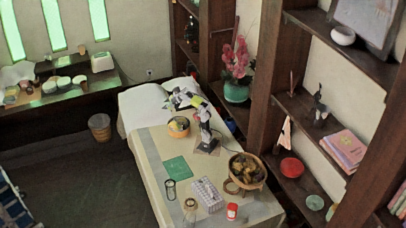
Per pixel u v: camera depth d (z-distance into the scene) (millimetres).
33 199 3086
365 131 1711
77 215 2974
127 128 2891
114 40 3907
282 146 2575
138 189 3247
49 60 3527
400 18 1194
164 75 4520
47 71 3703
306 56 2049
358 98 1710
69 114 4158
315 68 2027
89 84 3463
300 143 2421
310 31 1572
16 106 3184
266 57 2046
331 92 1933
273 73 2030
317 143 1776
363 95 1665
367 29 1401
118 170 3437
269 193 2323
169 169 2507
